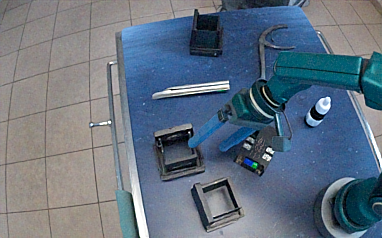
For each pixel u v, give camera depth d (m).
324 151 0.646
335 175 0.619
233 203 0.576
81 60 1.711
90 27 1.840
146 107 0.699
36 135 1.487
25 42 1.811
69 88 1.621
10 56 1.759
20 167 1.401
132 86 0.726
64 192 1.349
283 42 0.791
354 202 0.451
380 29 1.874
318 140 0.658
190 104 0.702
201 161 0.615
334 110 0.694
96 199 1.338
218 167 0.633
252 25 0.819
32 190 1.346
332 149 0.647
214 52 0.751
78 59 1.715
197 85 0.693
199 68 0.748
